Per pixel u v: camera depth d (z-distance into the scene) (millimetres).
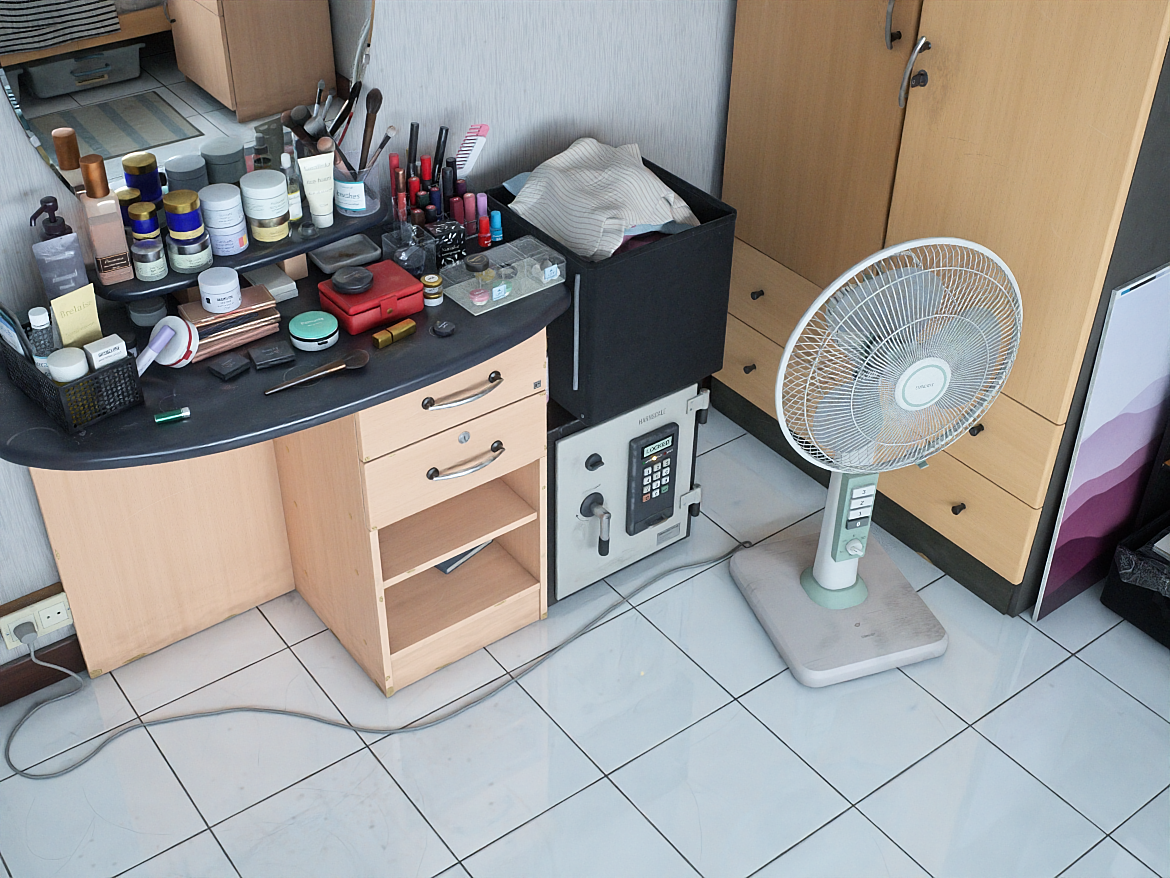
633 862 2221
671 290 2401
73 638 2490
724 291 2491
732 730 2449
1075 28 2090
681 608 2700
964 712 2491
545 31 2482
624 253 2284
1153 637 2617
